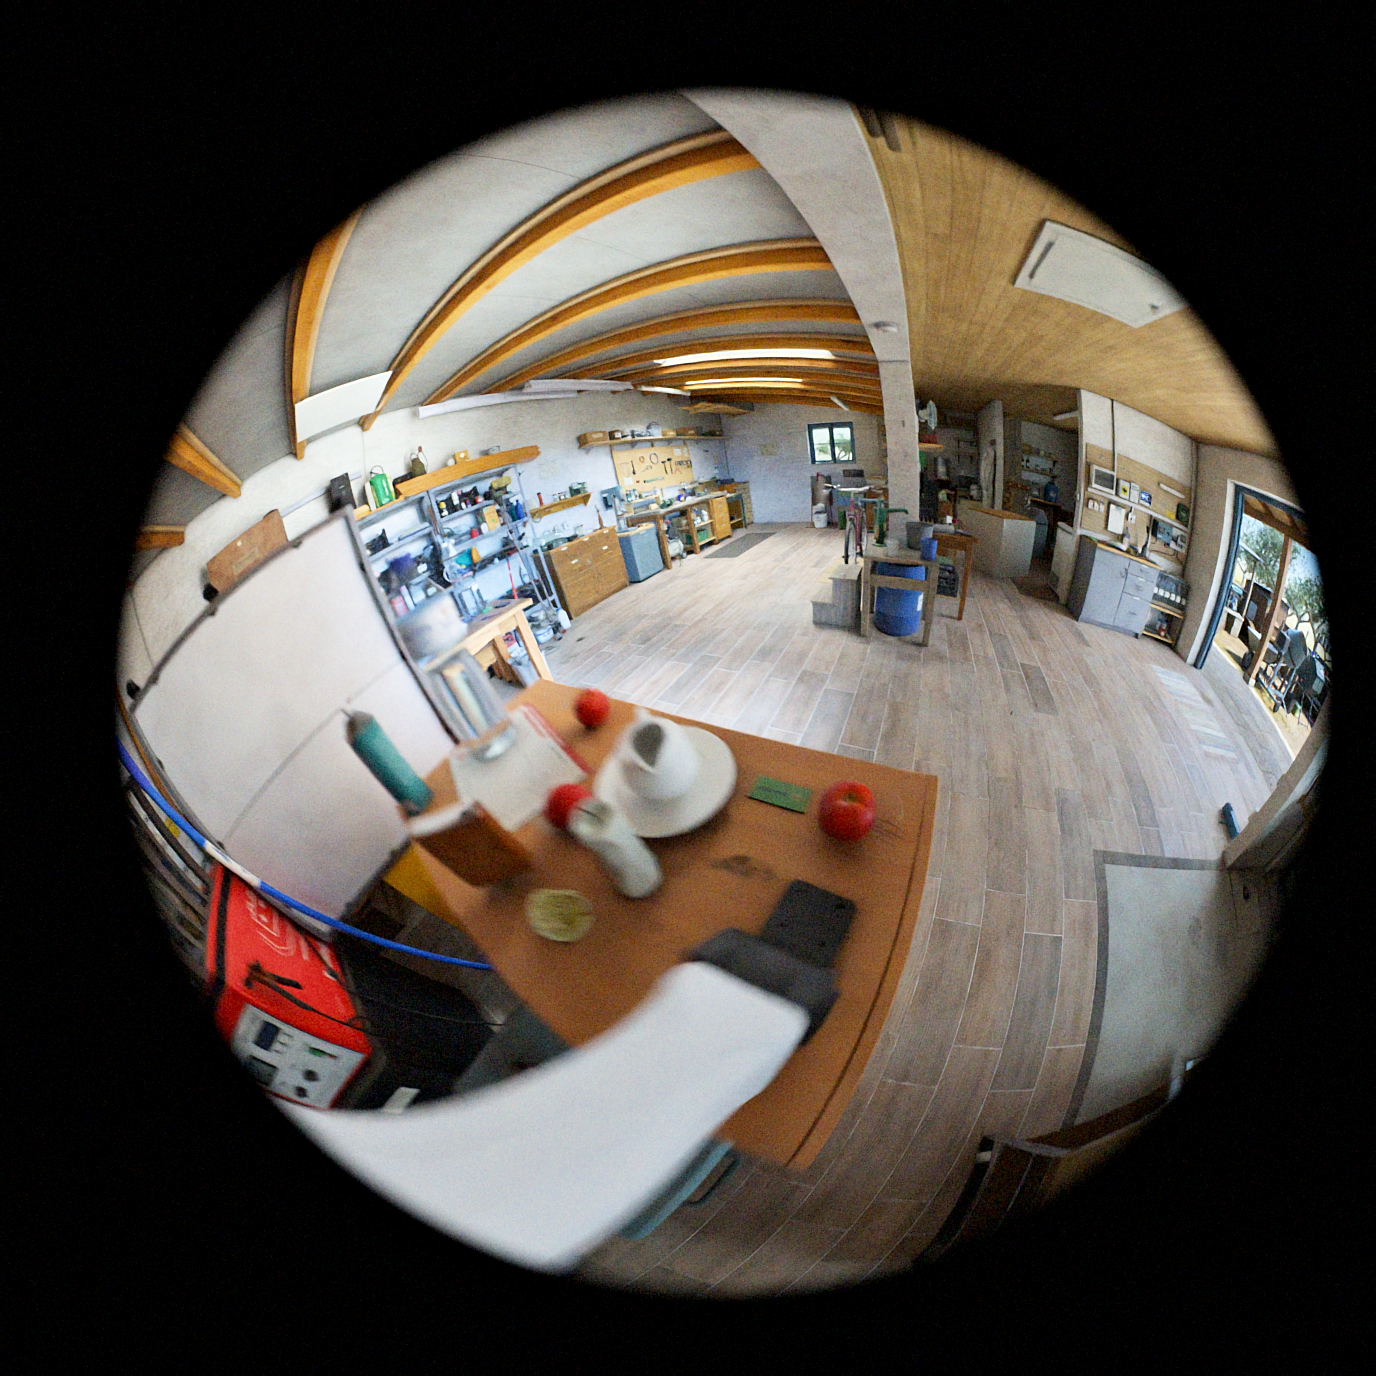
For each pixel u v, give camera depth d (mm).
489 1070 246
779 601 3255
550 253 425
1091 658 1792
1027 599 2731
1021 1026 463
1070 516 3373
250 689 235
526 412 2759
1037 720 1491
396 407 1432
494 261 326
